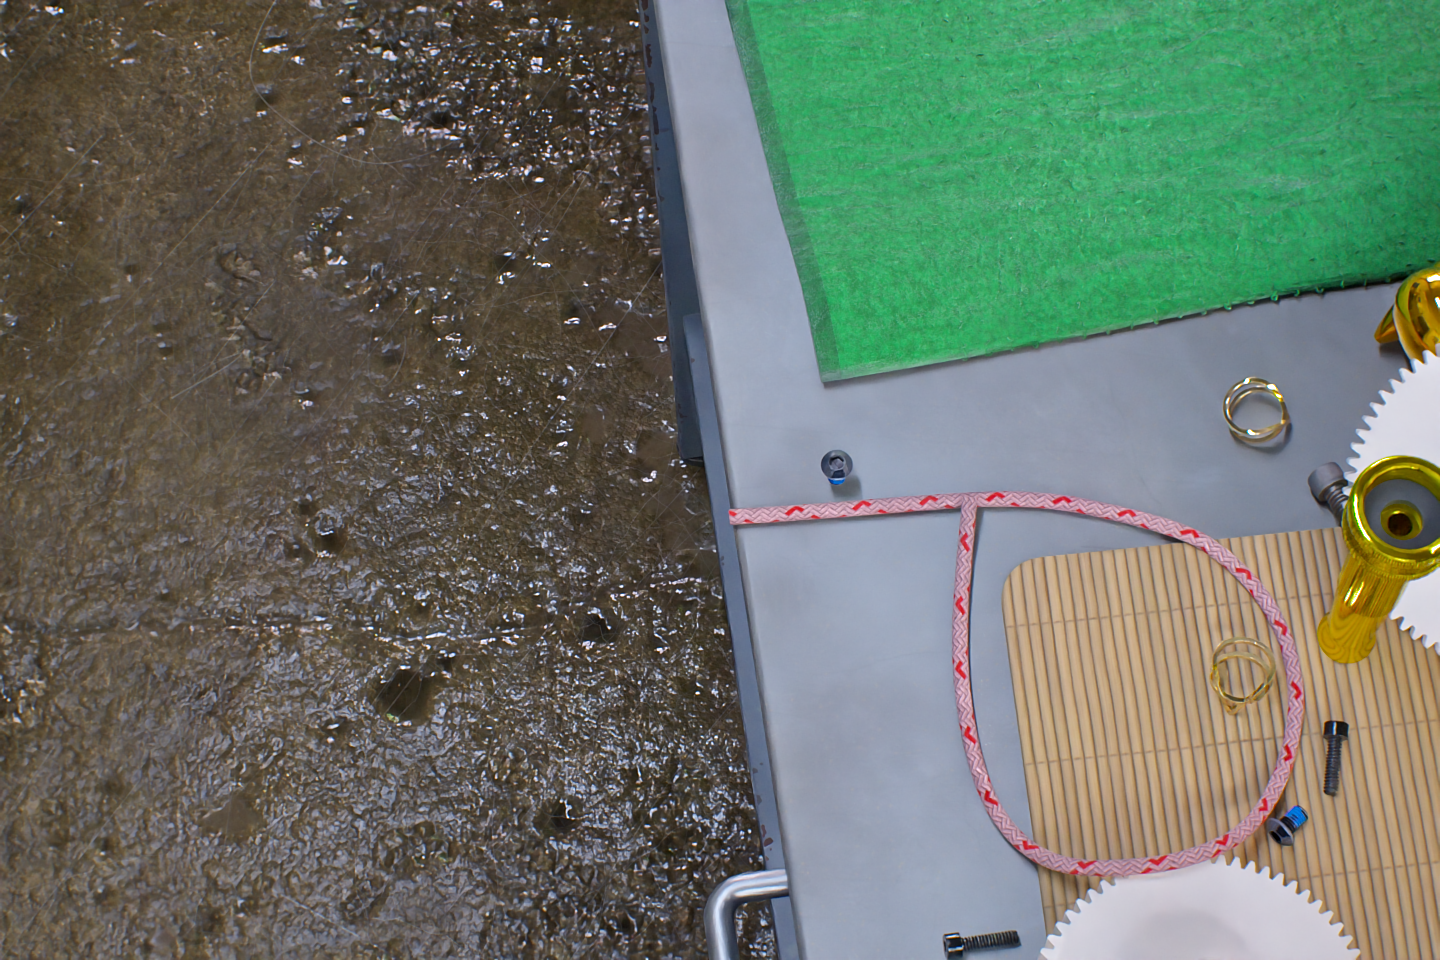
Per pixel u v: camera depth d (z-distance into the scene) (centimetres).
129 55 203.1
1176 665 93.4
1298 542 95.0
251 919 178.4
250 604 186.6
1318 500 96.0
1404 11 102.7
